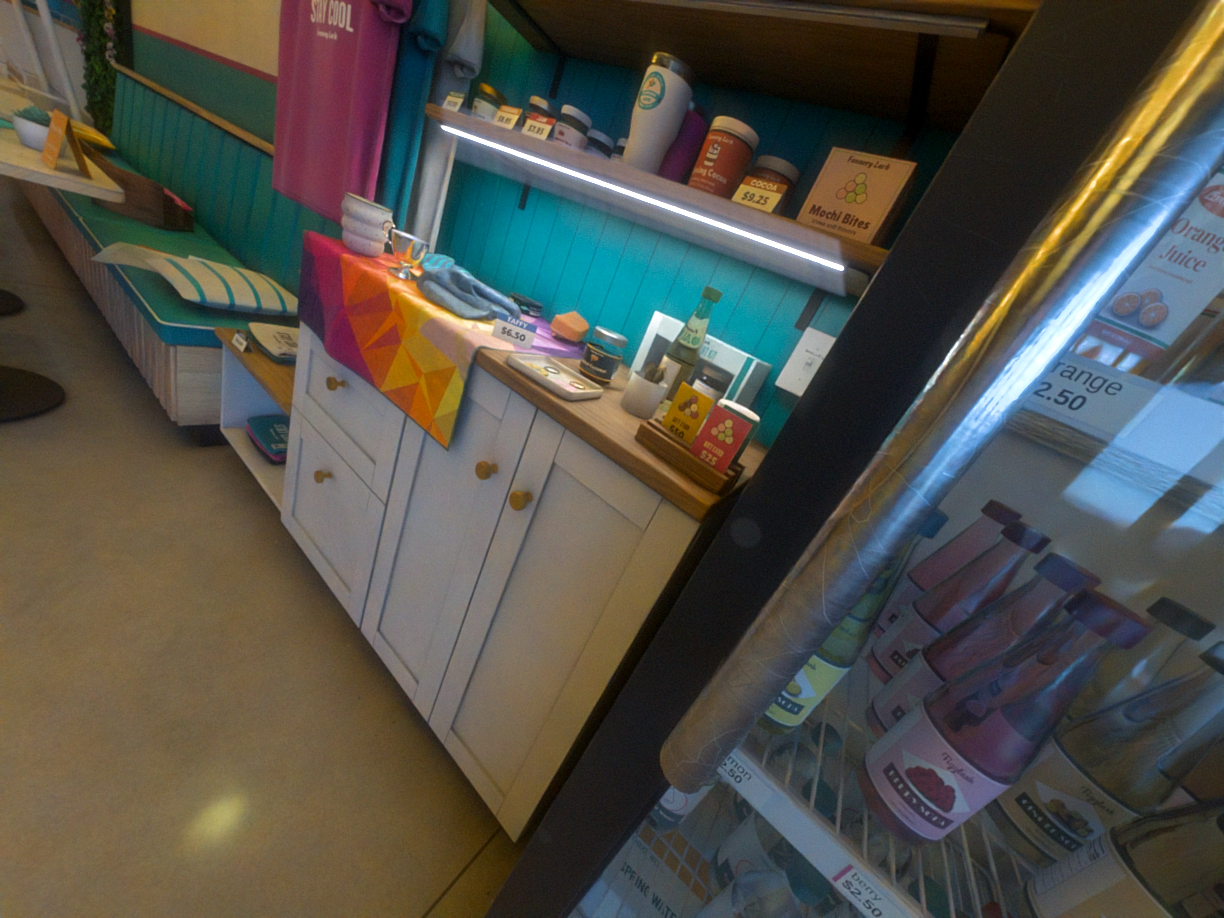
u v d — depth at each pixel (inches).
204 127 78.30
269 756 31.34
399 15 32.88
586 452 21.62
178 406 51.10
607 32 31.07
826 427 6.92
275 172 43.56
